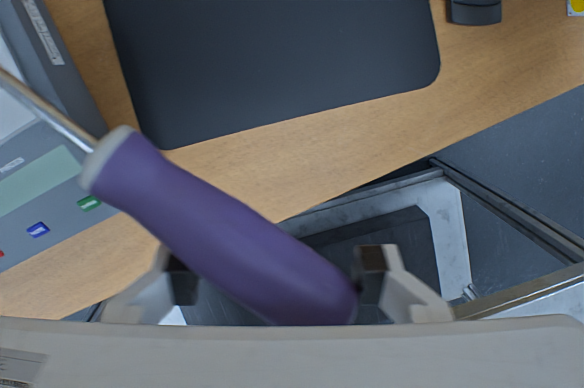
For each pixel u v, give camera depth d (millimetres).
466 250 1317
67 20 375
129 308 137
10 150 331
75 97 355
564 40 402
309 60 398
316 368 112
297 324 151
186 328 123
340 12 386
